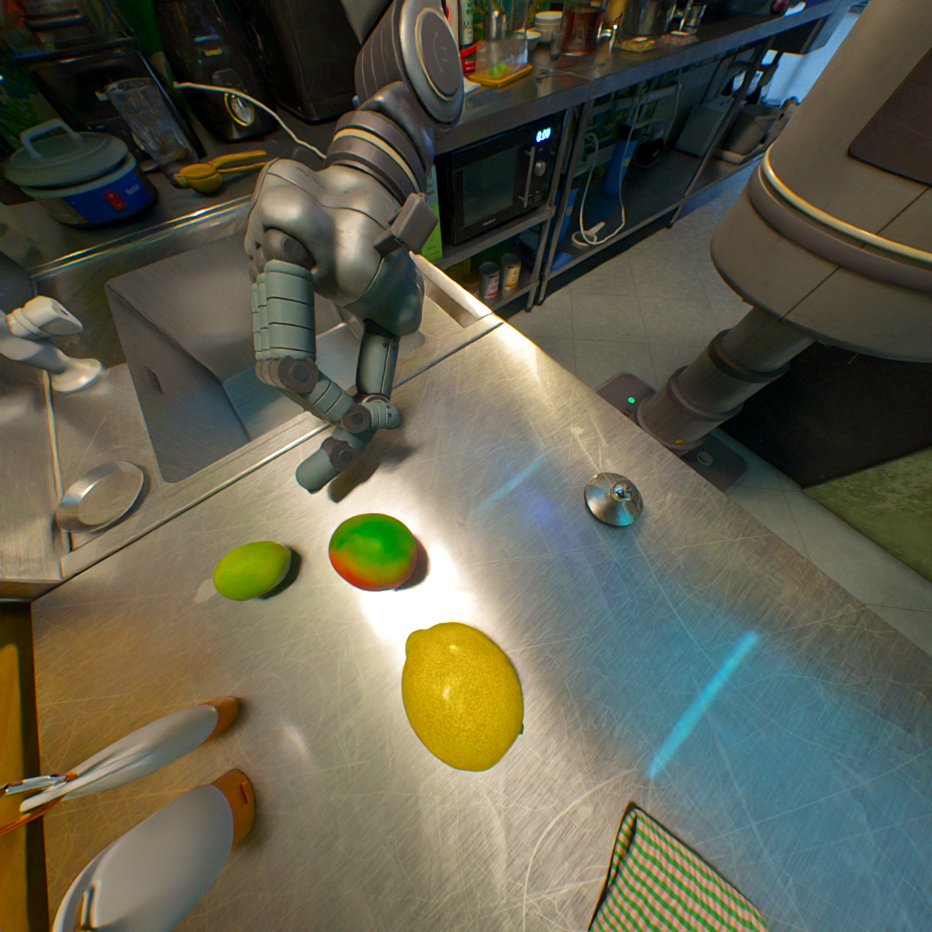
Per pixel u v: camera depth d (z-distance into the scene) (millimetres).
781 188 319
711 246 425
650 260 1887
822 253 300
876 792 203
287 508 311
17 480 305
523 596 266
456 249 1117
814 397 987
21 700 250
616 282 1795
